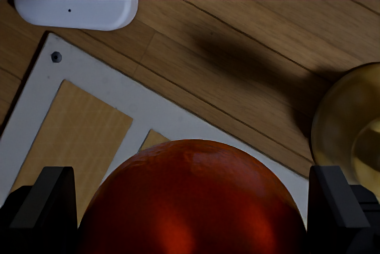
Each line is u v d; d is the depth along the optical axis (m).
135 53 0.407
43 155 0.422
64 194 0.163
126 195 0.157
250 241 0.150
